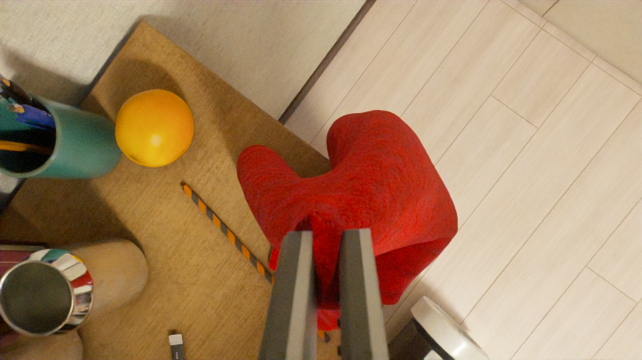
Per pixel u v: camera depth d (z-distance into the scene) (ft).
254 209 0.770
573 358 3.844
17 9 1.132
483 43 3.929
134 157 1.309
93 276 1.159
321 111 4.056
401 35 3.995
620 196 3.818
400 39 3.995
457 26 3.951
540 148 3.879
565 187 3.858
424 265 1.386
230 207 1.442
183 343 1.453
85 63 1.453
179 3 1.666
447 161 3.950
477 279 3.920
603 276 3.826
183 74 1.459
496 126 3.914
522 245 3.889
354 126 1.136
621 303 3.812
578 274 3.847
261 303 1.431
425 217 0.862
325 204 0.476
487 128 3.921
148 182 1.468
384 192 0.581
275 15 2.455
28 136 1.337
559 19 3.714
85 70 1.474
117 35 1.495
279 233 0.541
